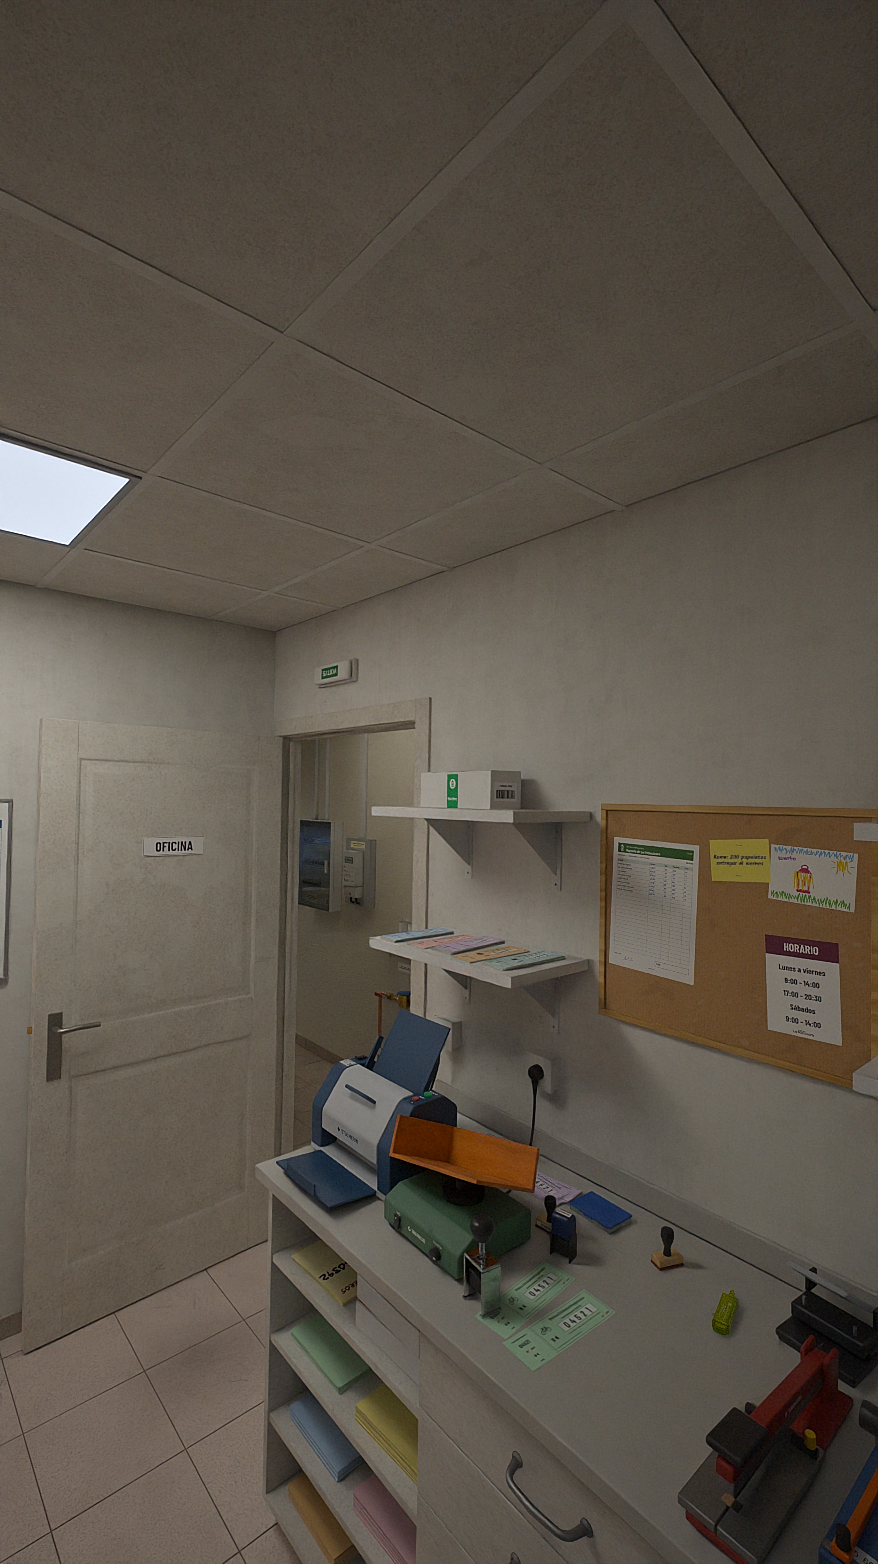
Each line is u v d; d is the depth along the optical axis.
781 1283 1.295
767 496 1.376
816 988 1.274
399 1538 1.369
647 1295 1.258
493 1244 1.329
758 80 0.661
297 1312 1.734
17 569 2.156
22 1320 2.212
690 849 1.469
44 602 2.352
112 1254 2.372
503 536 1.816
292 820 2.903
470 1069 1.968
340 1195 1.512
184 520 1.747
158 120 0.710
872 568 1.232
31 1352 2.206
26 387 1.184
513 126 0.708
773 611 1.361
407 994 3.952
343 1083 1.735
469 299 0.957
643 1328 1.179
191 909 2.569
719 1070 1.419
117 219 0.834
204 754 2.605
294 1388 1.728
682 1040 1.482
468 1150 1.544
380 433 1.313
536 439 1.325
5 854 2.263
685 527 1.509
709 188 0.778
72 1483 1.790
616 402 1.198
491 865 1.927
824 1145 1.266
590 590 1.697
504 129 0.711
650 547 1.573
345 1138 1.643
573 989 1.703
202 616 2.685
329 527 1.776
